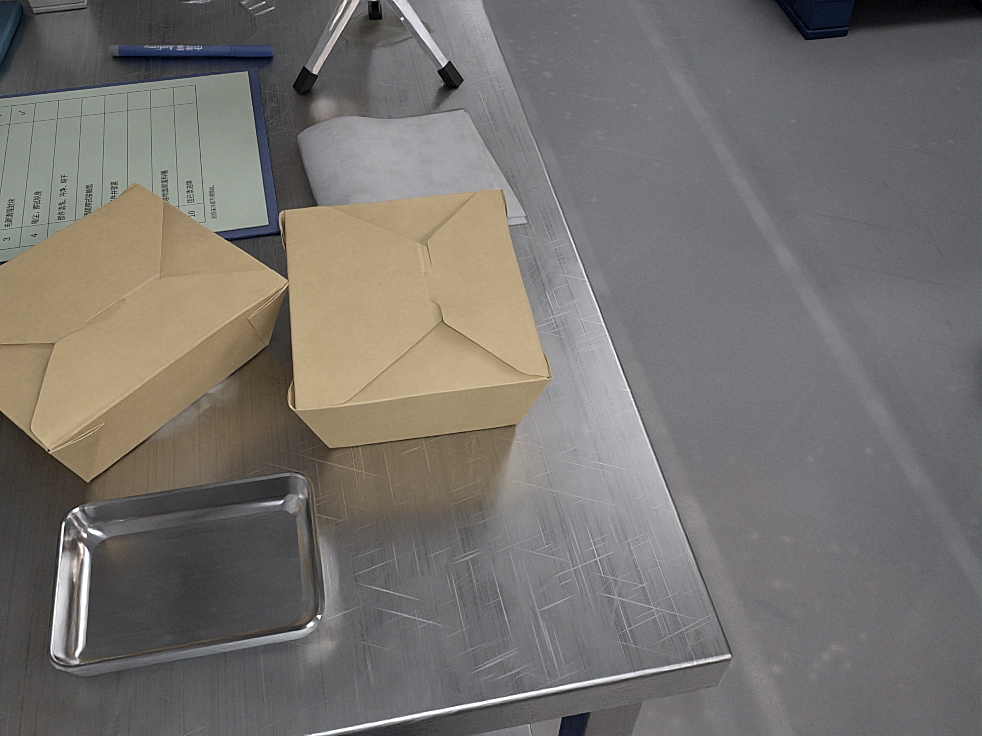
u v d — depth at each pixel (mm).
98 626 511
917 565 1512
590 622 522
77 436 525
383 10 930
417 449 593
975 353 1807
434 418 576
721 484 1603
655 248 1977
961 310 1880
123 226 627
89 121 797
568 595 532
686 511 1567
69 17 909
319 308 584
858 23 2572
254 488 554
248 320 595
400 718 486
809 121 2277
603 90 2342
